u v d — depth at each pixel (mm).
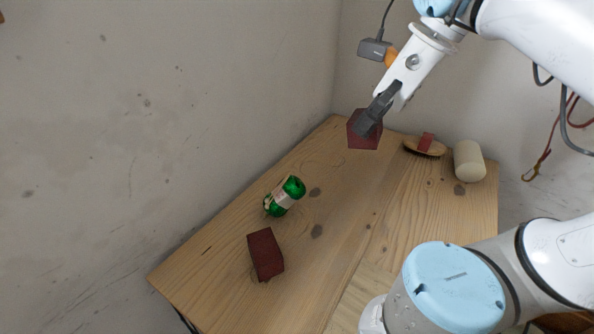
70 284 379
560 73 153
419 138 782
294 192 532
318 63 790
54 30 270
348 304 421
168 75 393
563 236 238
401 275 278
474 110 737
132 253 453
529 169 738
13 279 317
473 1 185
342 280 467
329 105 985
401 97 356
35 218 314
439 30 314
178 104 426
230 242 528
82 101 312
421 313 245
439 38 355
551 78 258
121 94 346
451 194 646
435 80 752
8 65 251
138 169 406
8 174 279
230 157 590
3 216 288
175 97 417
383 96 344
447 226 567
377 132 419
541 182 739
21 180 290
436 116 803
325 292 450
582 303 232
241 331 401
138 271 479
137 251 461
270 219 576
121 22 317
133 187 410
